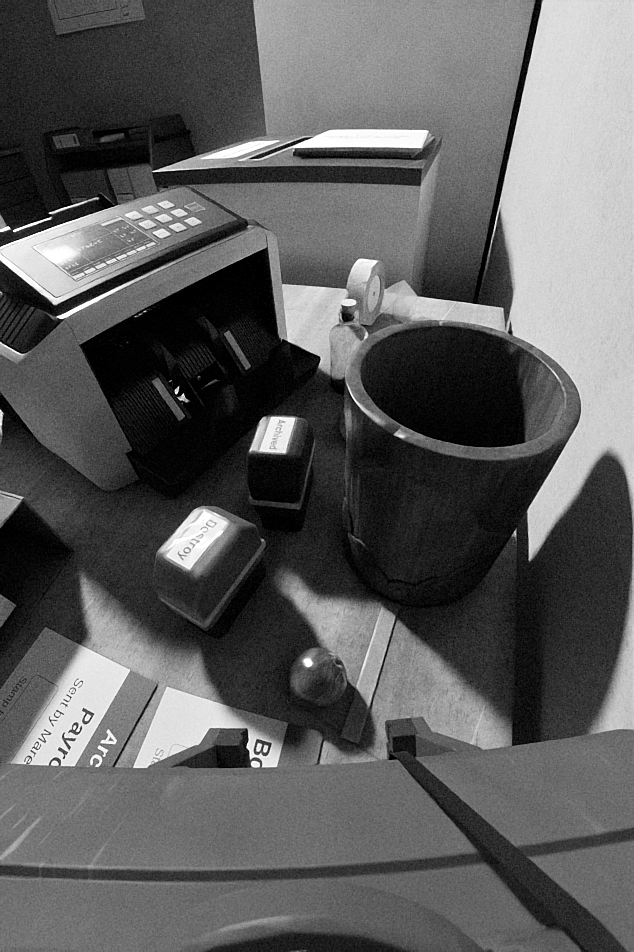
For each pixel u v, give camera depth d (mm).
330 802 82
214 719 230
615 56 265
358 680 244
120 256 288
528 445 163
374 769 94
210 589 224
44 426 328
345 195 583
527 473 169
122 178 1954
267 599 285
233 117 1948
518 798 77
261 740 222
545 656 236
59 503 351
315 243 654
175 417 366
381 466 190
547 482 305
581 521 229
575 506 242
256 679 247
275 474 275
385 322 546
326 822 75
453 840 67
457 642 257
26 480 372
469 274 1103
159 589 227
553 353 343
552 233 397
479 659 249
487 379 246
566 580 232
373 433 181
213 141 2063
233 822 76
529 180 569
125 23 1722
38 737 221
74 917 55
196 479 364
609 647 168
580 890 55
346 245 643
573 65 385
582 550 219
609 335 230
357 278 476
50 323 245
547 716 211
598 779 80
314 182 579
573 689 191
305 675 218
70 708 233
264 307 422
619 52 258
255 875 63
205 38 1705
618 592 172
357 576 292
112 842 69
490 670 243
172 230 319
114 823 75
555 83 464
